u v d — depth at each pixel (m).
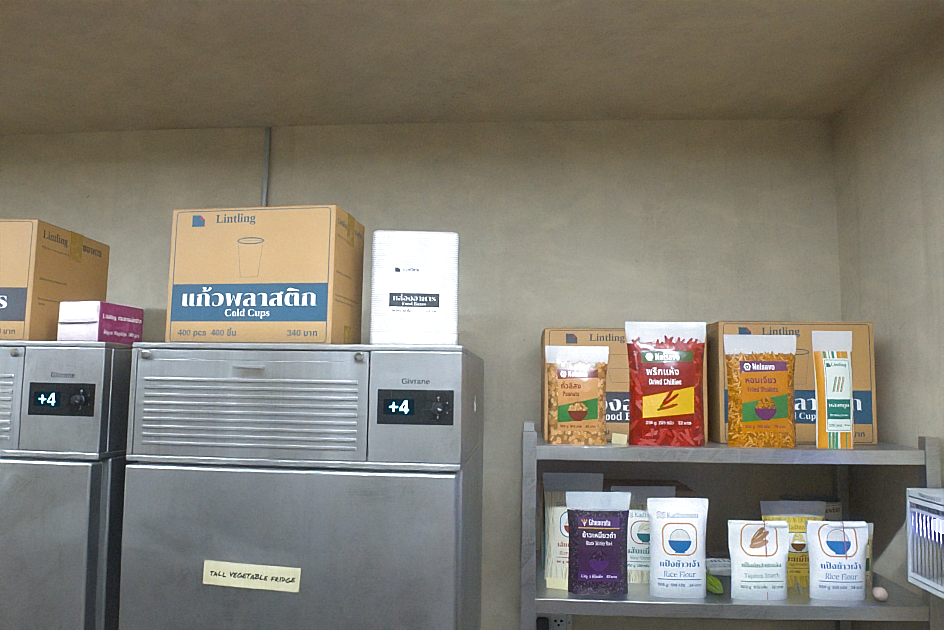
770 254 2.017
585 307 2.044
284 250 1.432
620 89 1.875
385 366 1.324
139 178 2.200
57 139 2.238
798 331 1.643
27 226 1.490
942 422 1.479
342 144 2.156
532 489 1.520
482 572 1.988
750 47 1.622
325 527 1.287
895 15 1.456
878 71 1.721
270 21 1.539
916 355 1.586
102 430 1.365
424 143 2.135
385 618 1.261
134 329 1.568
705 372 1.654
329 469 1.330
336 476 1.295
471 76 1.812
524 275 2.068
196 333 1.443
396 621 1.259
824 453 1.483
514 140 2.114
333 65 1.756
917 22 1.480
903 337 1.644
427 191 2.119
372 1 1.456
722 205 2.043
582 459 1.523
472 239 2.092
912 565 1.413
